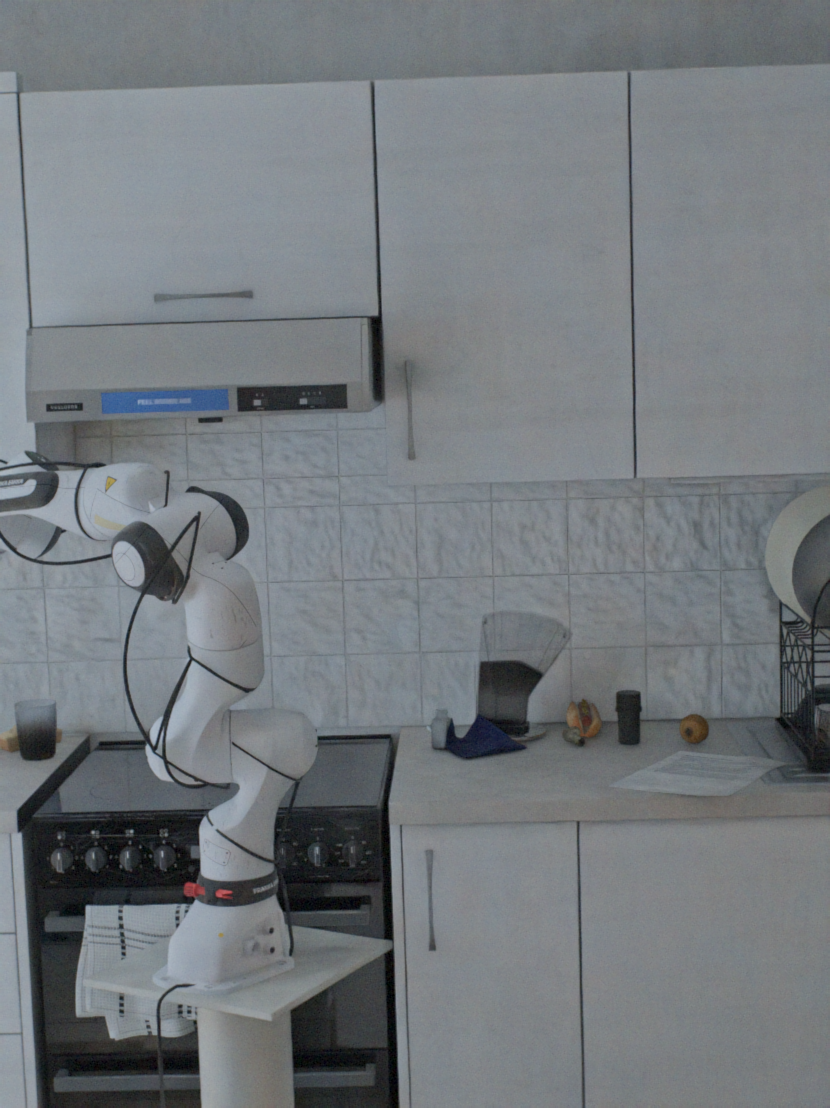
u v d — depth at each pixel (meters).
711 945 3.069
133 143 3.200
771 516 3.556
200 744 2.658
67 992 3.125
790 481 3.547
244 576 2.588
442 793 3.084
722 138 3.169
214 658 2.599
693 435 3.231
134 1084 3.092
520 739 3.450
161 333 3.124
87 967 3.058
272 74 3.492
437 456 3.249
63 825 3.091
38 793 3.211
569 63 3.473
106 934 3.043
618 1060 3.098
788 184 3.175
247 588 2.585
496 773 3.215
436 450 3.248
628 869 3.058
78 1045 3.136
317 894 3.092
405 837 3.063
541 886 3.066
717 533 3.563
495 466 3.248
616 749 3.372
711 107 3.163
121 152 3.203
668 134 3.171
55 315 3.240
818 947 3.064
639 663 3.598
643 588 3.580
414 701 3.621
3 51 3.502
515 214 3.195
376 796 3.138
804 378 3.214
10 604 3.622
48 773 3.323
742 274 3.195
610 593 3.583
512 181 3.188
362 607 3.602
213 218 3.211
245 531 2.663
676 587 3.578
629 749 3.369
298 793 3.177
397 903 3.077
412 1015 3.099
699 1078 3.097
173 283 3.227
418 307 3.219
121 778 3.330
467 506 3.571
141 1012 3.058
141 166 3.204
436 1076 3.111
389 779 3.418
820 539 3.166
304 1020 3.119
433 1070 3.110
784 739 3.429
